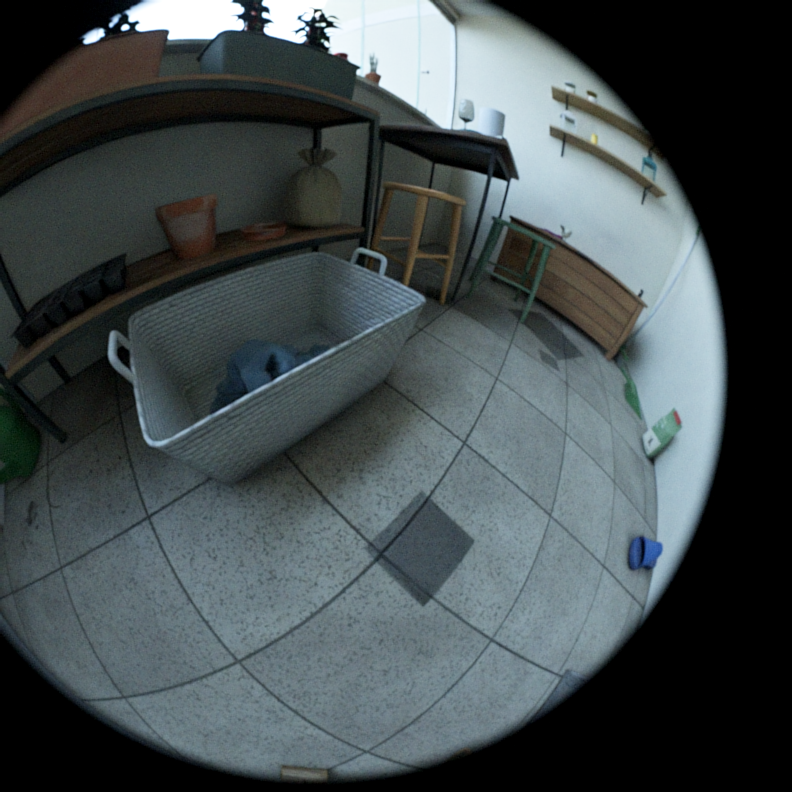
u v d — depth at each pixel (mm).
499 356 651
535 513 300
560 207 785
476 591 224
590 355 720
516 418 475
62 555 190
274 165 632
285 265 537
